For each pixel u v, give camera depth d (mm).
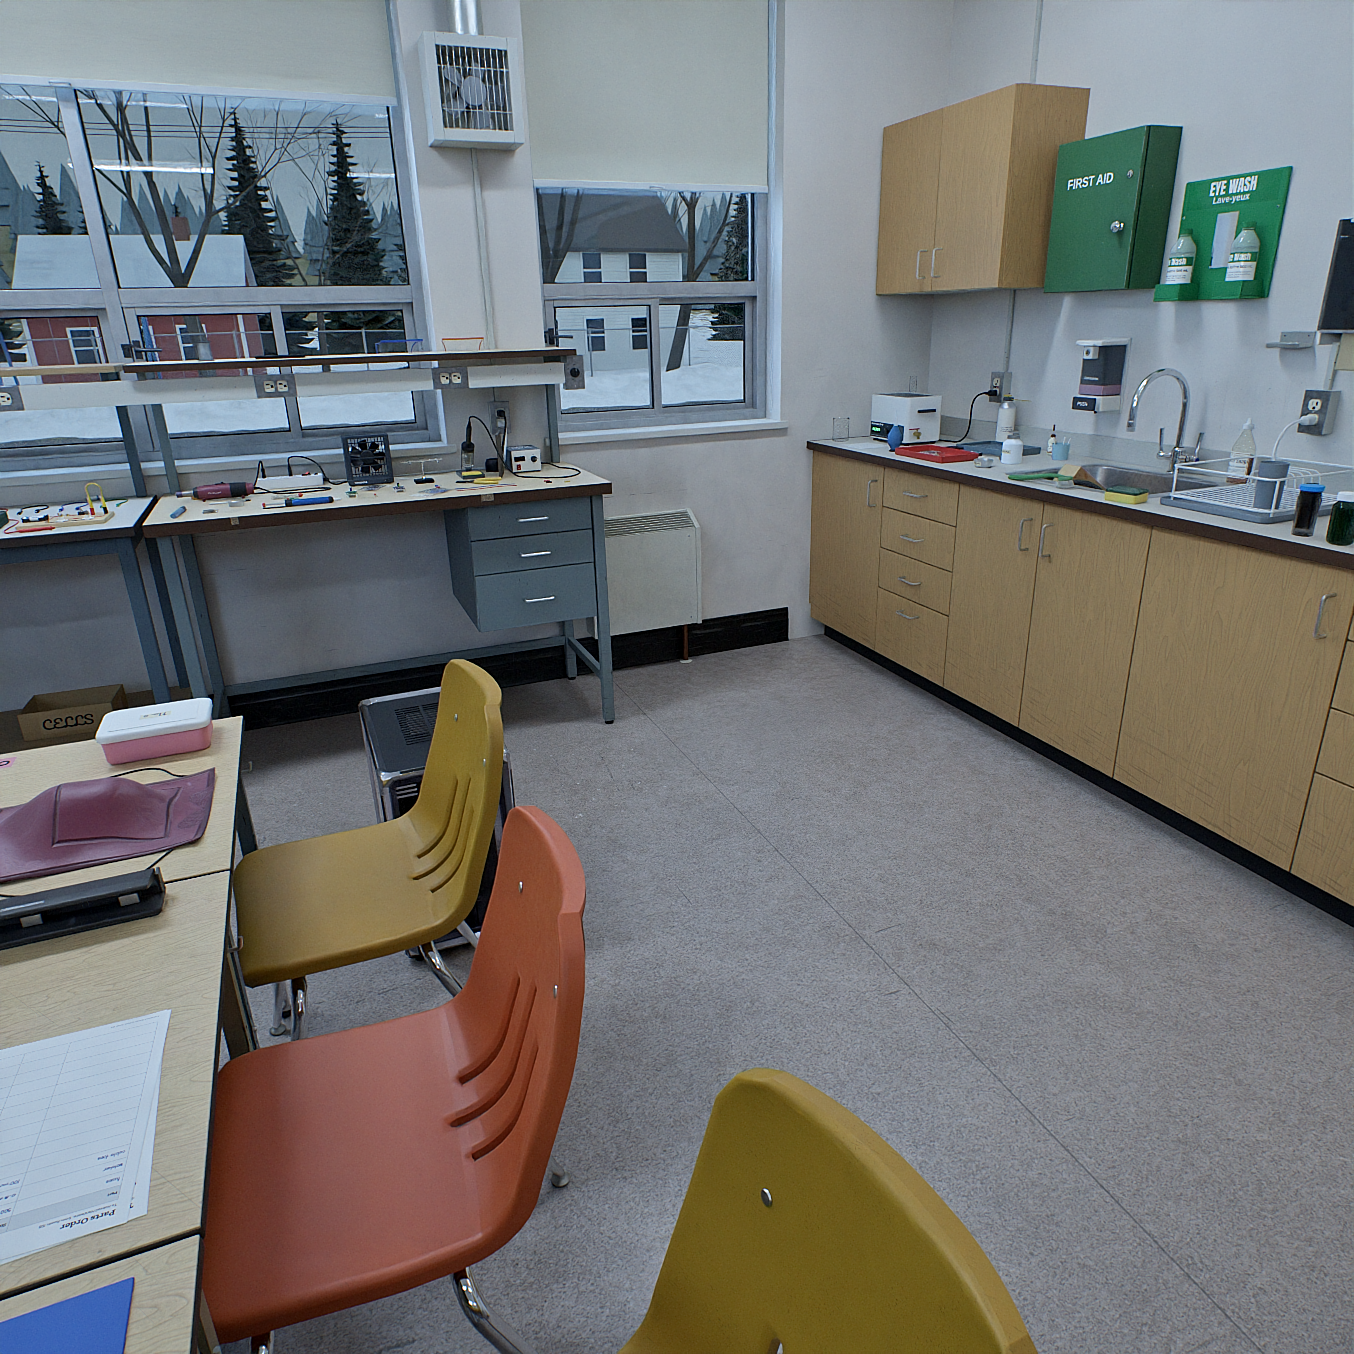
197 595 3214
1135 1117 1709
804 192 3642
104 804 1369
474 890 1579
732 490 3938
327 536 3371
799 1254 775
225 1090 1239
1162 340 3011
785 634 4260
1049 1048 1874
